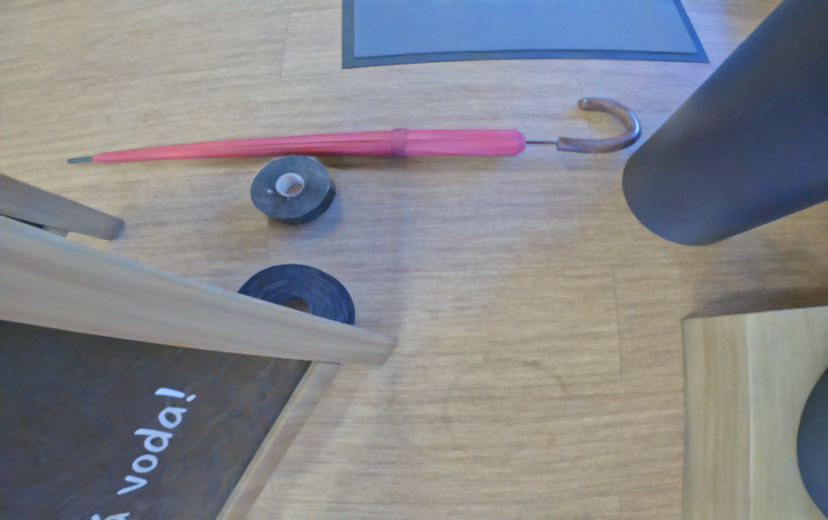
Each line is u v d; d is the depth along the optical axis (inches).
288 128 27.67
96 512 10.12
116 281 8.09
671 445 22.37
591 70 27.71
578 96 27.29
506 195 26.03
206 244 26.24
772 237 24.68
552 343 24.08
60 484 8.78
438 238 25.66
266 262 25.82
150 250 26.34
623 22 28.27
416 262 25.41
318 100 28.02
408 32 28.64
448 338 24.42
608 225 25.36
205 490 14.63
